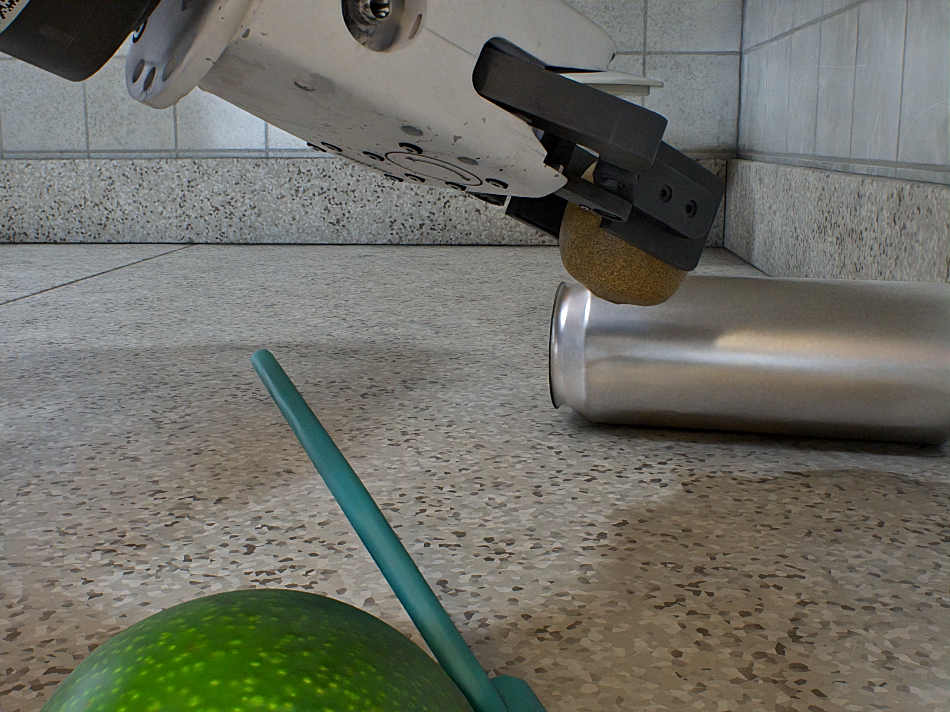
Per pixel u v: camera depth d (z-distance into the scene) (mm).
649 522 358
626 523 357
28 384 556
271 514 365
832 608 292
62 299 849
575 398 462
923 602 295
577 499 381
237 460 426
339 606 148
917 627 280
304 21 244
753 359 432
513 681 171
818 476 406
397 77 256
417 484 397
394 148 286
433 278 973
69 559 325
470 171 288
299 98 268
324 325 731
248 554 330
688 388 442
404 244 1269
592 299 454
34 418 489
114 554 330
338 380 566
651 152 275
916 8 623
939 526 353
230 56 254
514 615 288
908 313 423
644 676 255
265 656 126
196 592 302
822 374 426
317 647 130
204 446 445
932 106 596
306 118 284
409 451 439
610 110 273
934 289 432
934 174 592
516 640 274
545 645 271
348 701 123
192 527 353
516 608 293
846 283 443
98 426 476
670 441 454
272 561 325
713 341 436
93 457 430
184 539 342
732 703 243
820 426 440
